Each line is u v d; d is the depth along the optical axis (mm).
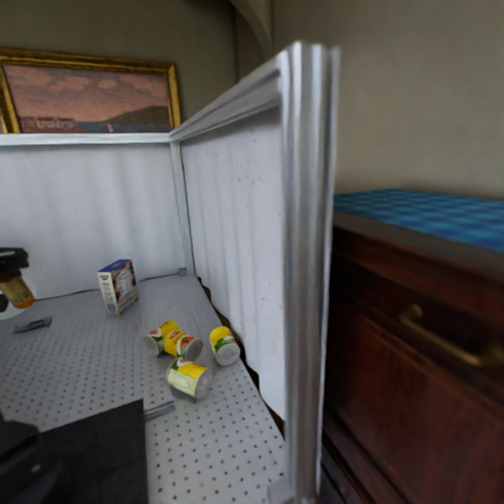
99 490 525
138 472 553
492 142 666
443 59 735
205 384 758
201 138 970
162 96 1779
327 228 370
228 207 822
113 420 665
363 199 725
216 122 606
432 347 385
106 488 528
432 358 394
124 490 524
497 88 641
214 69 1878
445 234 409
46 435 634
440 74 747
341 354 583
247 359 853
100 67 1599
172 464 590
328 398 660
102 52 1609
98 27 1573
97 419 669
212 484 551
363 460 568
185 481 558
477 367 331
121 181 1321
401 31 826
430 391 399
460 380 358
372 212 568
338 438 642
